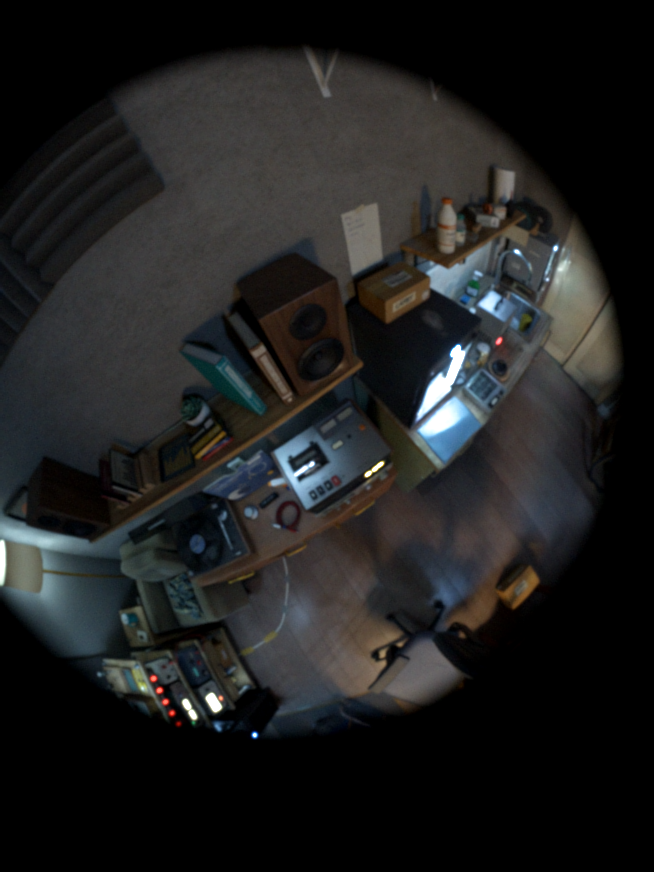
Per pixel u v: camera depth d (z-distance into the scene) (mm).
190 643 920
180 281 476
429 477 1408
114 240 341
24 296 272
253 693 788
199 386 708
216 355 484
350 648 932
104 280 382
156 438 755
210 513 1106
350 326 788
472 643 374
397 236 644
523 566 705
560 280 867
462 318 543
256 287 476
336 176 435
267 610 1271
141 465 670
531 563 712
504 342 827
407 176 483
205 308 552
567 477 831
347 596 1175
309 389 614
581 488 709
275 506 1091
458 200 611
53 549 904
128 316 464
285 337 459
